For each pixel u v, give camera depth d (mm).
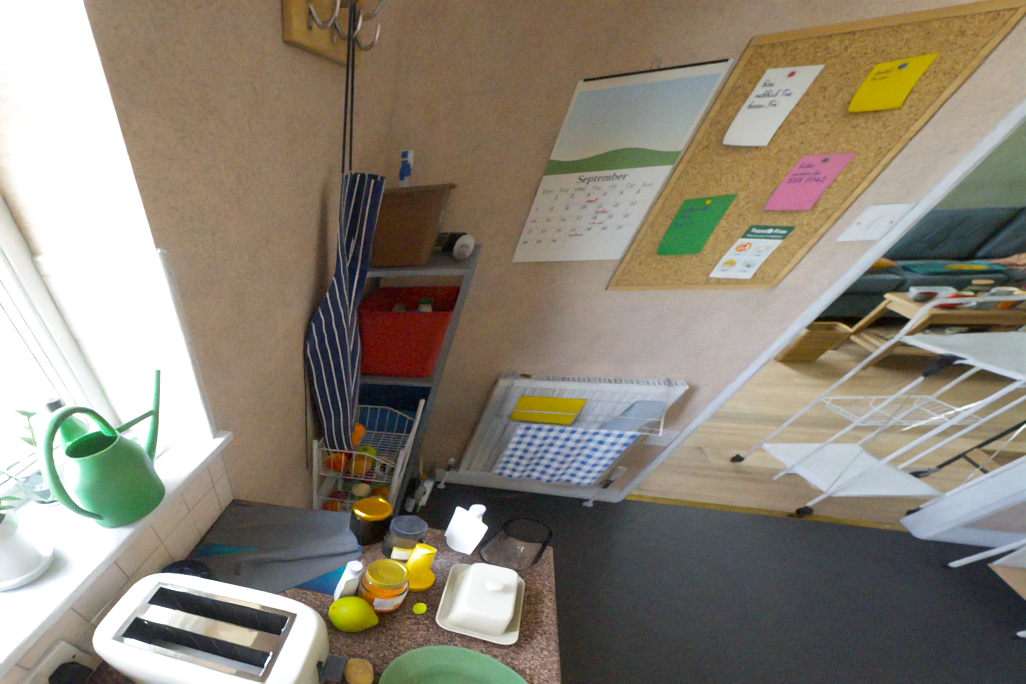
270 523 809
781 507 1859
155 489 574
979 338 1465
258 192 639
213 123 503
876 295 3009
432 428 1951
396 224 1050
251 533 798
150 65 400
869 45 829
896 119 889
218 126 513
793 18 834
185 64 438
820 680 1288
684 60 913
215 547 781
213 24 457
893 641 1360
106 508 525
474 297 1432
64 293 559
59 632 510
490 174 1160
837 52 845
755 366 1340
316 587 688
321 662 431
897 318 3322
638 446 1713
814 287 1154
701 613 1496
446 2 943
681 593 1566
